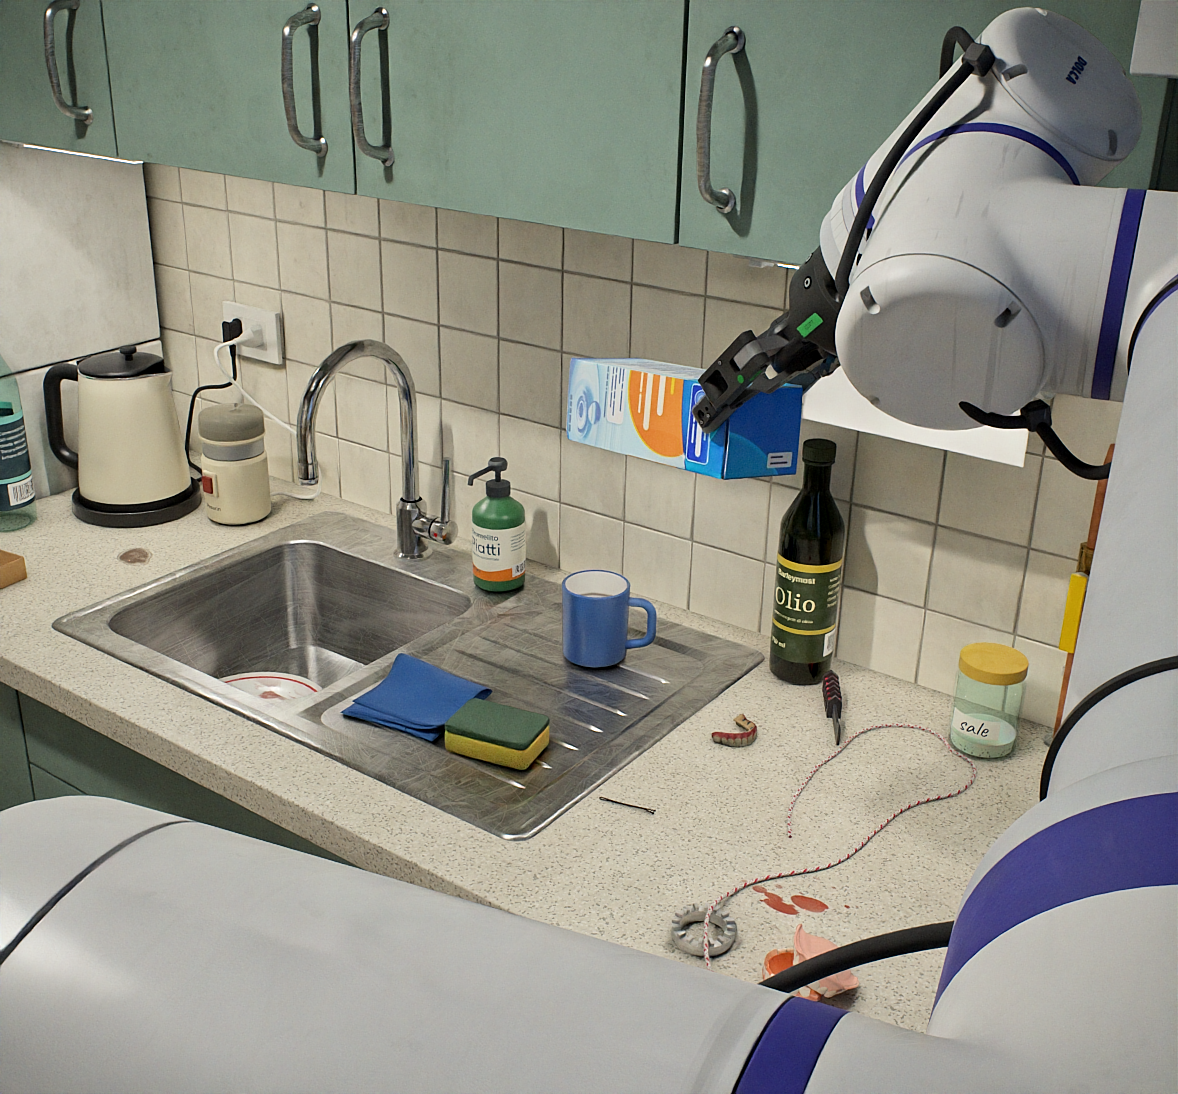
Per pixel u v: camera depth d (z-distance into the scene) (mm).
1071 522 1415
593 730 1482
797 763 1423
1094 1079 187
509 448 1844
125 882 215
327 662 1929
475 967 200
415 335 1882
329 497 2080
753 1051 188
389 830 1301
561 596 1772
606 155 1220
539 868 1252
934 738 1474
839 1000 1102
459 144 1313
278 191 1953
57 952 202
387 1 1311
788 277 1520
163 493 1972
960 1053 196
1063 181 676
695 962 1140
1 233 1907
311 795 1352
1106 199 633
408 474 1827
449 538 1828
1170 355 500
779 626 1561
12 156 1893
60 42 1618
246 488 1947
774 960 1123
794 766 1418
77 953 201
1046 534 1435
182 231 2104
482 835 1297
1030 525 1444
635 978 203
